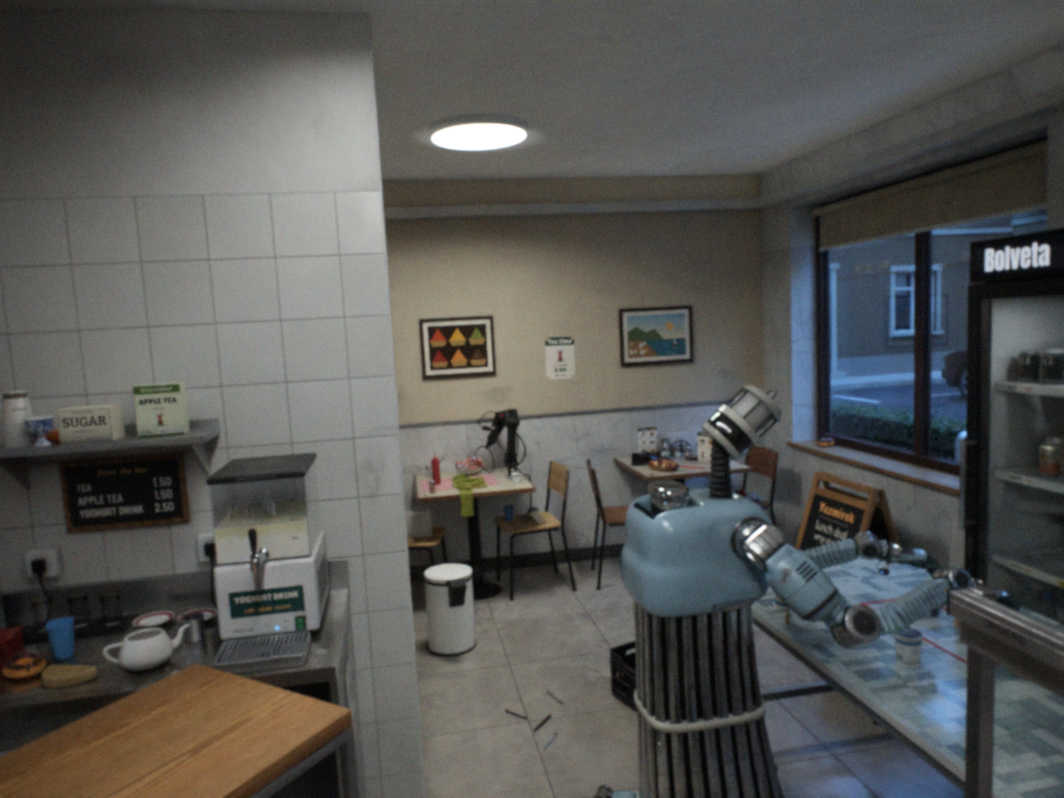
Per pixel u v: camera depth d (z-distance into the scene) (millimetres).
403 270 4913
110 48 2168
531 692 3461
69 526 2262
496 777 2820
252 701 1527
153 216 2234
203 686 1605
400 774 2545
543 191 5026
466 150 4123
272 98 2261
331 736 1427
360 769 2388
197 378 2302
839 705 3201
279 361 2340
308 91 2277
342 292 2356
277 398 2350
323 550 2275
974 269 2606
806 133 4140
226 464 2178
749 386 2026
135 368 2267
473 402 5083
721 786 2054
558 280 5105
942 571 1890
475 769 2878
